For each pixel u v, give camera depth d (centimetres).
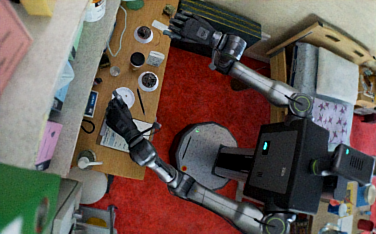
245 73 94.6
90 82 53.2
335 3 128.6
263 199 68.6
